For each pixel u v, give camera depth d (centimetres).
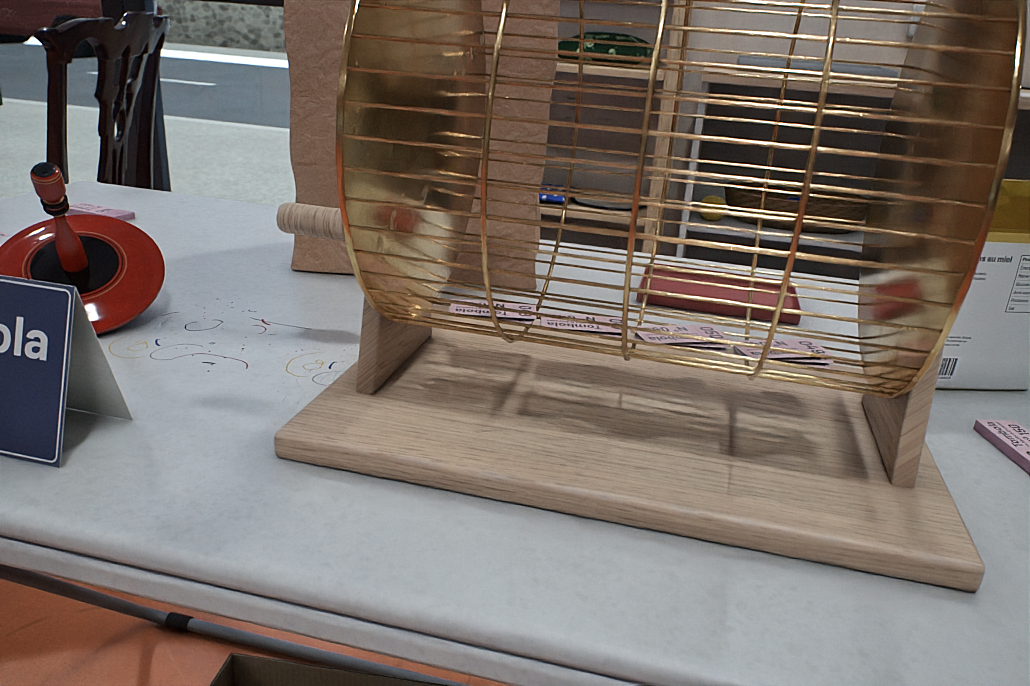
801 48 228.2
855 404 58.1
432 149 53.9
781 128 236.0
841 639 37.9
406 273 52.7
